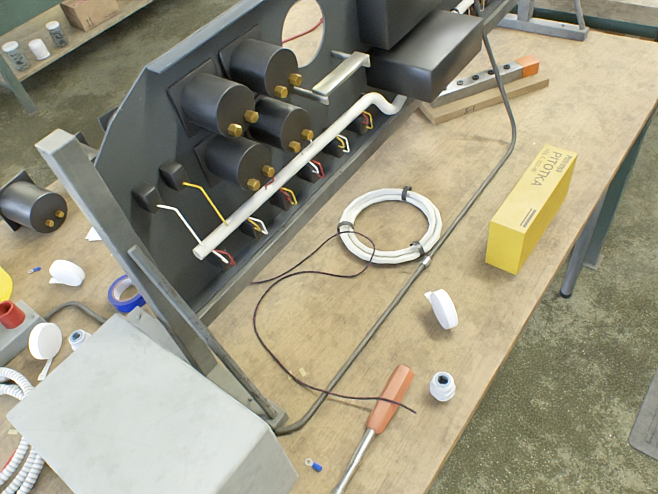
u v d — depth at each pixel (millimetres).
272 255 708
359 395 667
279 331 748
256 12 555
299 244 849
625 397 1398
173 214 573
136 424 508
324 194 752
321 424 651
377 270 791
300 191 748
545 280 734
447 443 612
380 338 715
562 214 805
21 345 790
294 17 1360
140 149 506
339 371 683
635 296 1584
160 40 3170
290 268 820
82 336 750
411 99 856
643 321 1528
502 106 995
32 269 908
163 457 483
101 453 495
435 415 636
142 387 534
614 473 1285
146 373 544
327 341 725
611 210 1487
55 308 824
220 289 661
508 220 697
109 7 3039
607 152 875
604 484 1273
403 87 737
